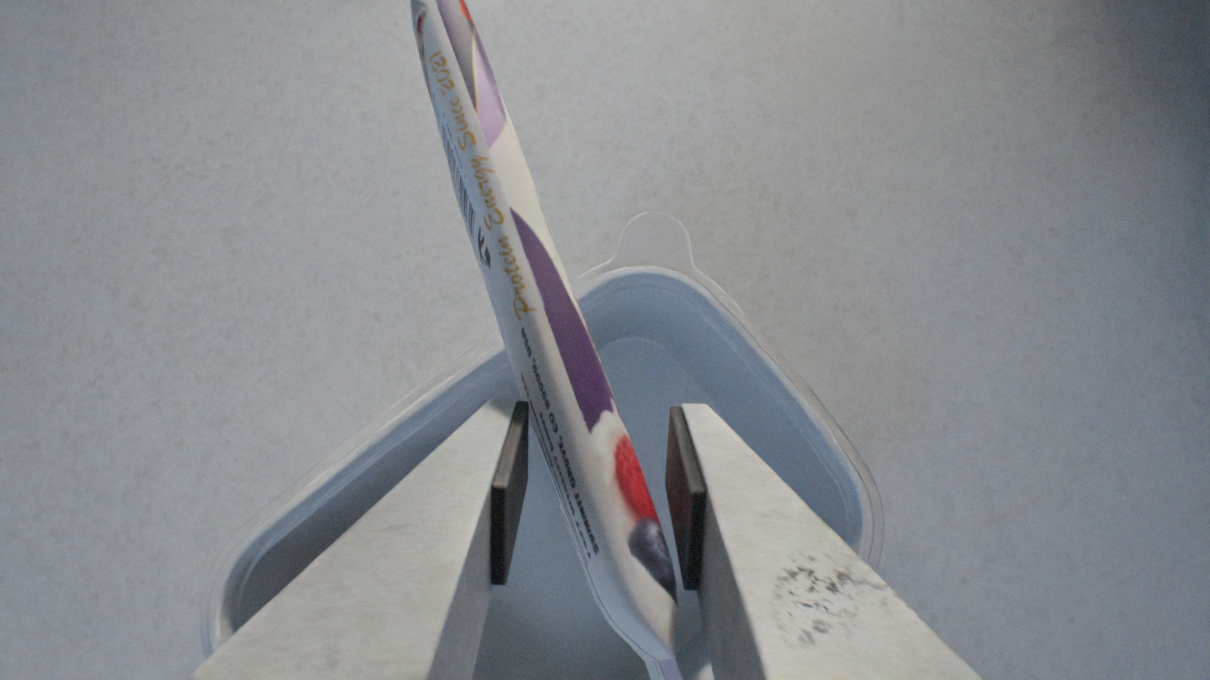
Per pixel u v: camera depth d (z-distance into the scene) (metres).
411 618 0.069
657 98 0.316
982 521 0.281
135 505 0.283
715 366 0.258
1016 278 0.300
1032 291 0.298
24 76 0.319
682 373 0.292
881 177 0.308
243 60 0.320
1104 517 0.281
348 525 0.264
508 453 0.107
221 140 0.313
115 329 0.297
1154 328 0.295
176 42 0.322
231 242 0.304
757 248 0.302
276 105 0.316
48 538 0.281
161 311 0.298
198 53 0.321
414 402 0.222
